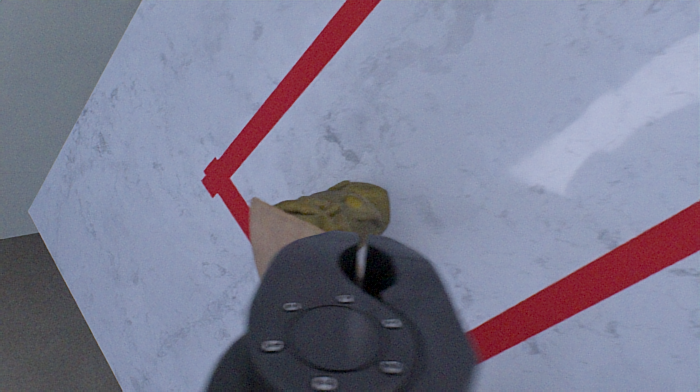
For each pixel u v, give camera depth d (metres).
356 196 0.273
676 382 0.250
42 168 0.767
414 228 0.322
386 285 0.144
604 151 0.255
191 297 0.460
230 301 0.431
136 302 0.512
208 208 0.431
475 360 0.086
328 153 0.352
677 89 0.234
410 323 0.098
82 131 0.527
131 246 0.504
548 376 0.286
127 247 0.508
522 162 0.278
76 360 1.870
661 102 0.239
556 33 0.260
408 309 0.104
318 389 0.072
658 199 0.244
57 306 1.965
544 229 0.276
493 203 0.291
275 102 0.373
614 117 0.250
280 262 0.124
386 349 0.086
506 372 0.300
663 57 0.236
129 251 0.507
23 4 0.504
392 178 0.326
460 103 0.294
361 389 0.073
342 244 0.151
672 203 0.241
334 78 0.341
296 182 0.372
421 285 0.118
